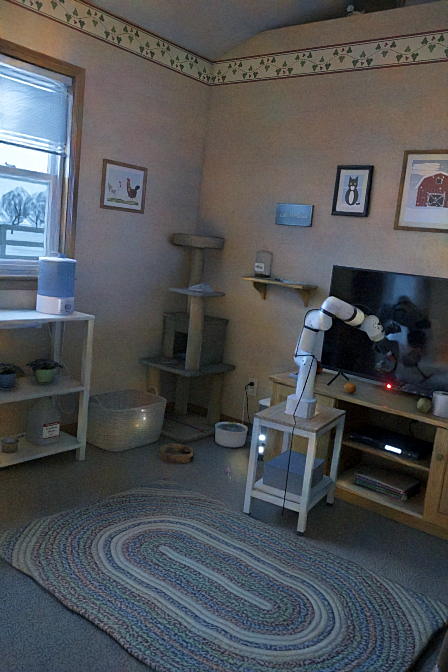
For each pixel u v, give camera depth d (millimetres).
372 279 3039
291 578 2260
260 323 3824
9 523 2473
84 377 3134
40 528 2430
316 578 2279
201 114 3946
